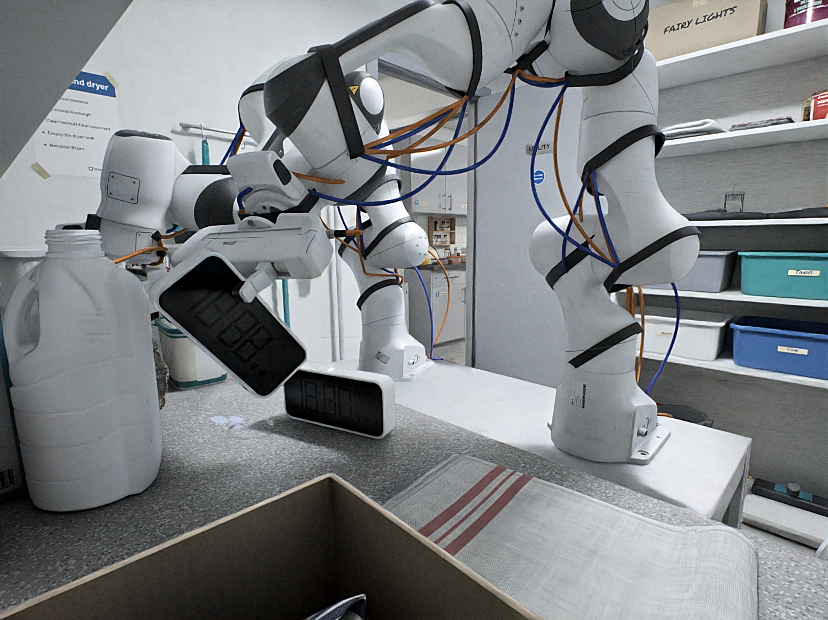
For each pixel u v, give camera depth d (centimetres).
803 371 163.3
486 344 277.0
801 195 178.8
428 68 60.4
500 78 269.3
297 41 174.5
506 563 36.8
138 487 47.7
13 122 58.1
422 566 21.7
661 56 179.8
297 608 27.0
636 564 36.6
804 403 186.4
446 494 46.3
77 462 44.0
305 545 26.8
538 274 245.9
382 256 102.8
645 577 35.2
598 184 66.4
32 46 35.3
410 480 50.5
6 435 46.4
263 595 25.2
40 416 42.8
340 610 20.7
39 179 123.6
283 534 25.7
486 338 276.4
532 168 67.3
